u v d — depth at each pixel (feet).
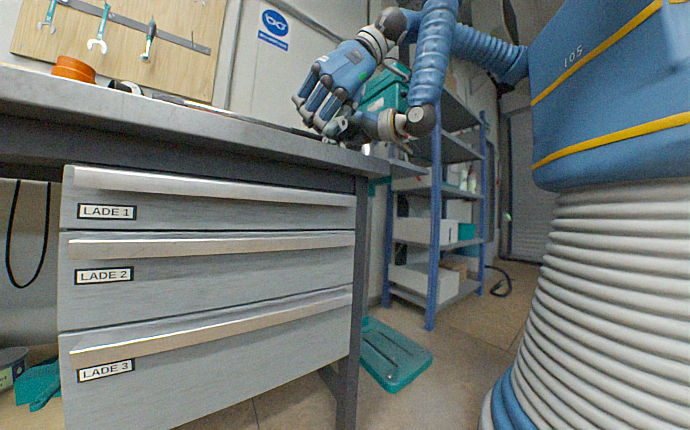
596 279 1.082
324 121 1.337
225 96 2.924
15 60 1.648
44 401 0.960
